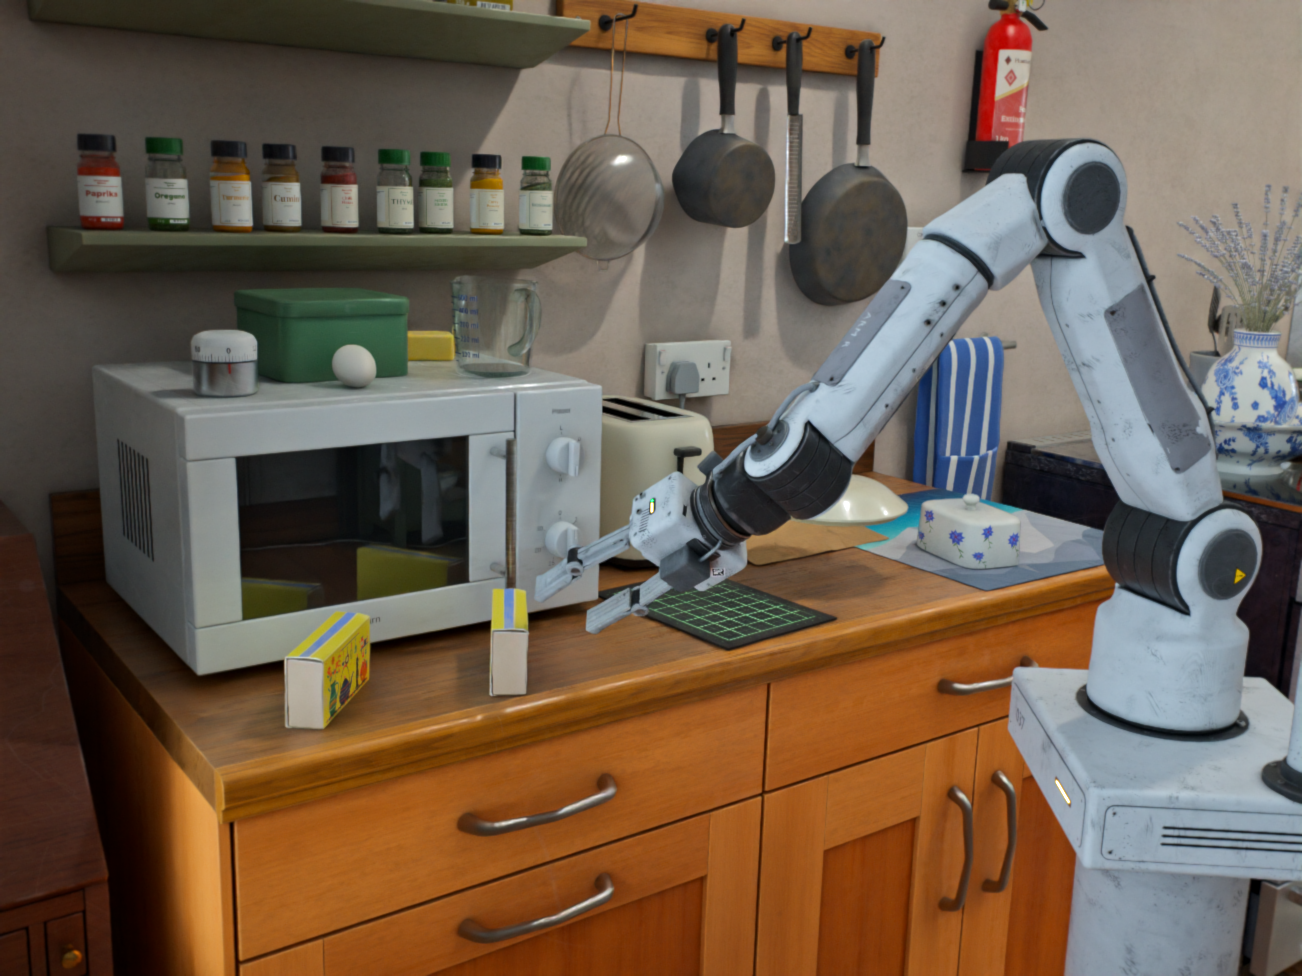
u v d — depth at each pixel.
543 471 1.427
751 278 2.101
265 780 1.089
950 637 1.618
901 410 2.370
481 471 1.381
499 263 1.751
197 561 1.220
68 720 1.223
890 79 2.192
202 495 1.211
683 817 1.410
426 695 1.250
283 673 1.295
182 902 1.216
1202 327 2.884
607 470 1.667
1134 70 2.566
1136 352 1.175
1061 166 1.101
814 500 1.093
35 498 1.531
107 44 1.481
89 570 1.564
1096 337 1.174
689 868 1.430
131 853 1.372
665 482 1.161
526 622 1.265
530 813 1.285
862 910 1.635
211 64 1.550
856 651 1.503
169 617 1.305
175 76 1.529
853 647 1.487
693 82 1.959
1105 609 1.349
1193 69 2.676
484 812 1.252
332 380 1.406
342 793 1.157
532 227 1.701
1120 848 1.166
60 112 1.467
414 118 1.711
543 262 1.785
